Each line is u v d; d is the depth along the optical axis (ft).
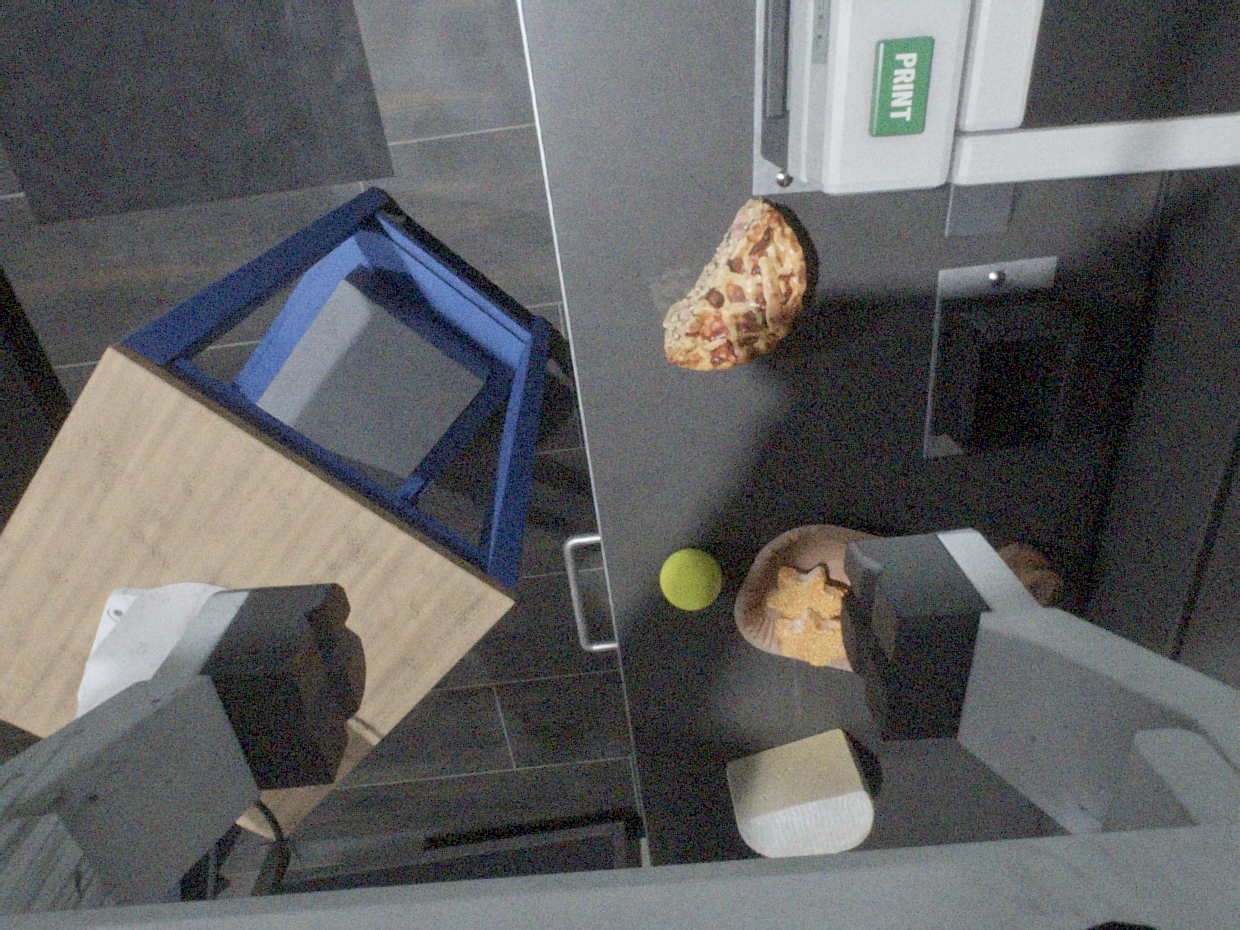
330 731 0.286
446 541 2.309
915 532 1.987
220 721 0.263
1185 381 1.629
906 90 1.031
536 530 5.450
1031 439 1.675
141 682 0.255
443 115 4.157
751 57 1.456
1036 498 1.947
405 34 3.971
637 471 1.879
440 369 3.987
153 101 4.079
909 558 0.282
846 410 1.815
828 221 1.605
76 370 4.793
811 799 2.172
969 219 1.163
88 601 2.269
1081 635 0.238
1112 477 1.923
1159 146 1.089
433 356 3.952
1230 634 1.588
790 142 1.279
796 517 1.955
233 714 0.267
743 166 1.549
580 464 5.205
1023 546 1.973
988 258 1.651
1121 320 1.726
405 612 2.320
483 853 6.377
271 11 3.897
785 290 1.512
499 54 4.026
